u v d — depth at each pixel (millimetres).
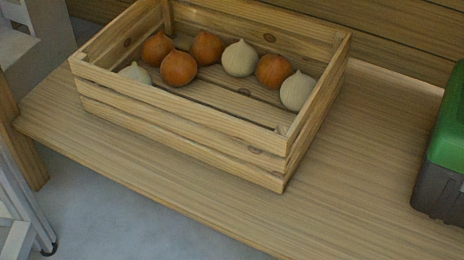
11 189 757
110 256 935
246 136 714
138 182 796
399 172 799
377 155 826
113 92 824
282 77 899
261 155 726
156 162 825
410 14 949
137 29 968
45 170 1045
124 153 840
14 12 1277
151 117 808
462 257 680
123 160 829
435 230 717
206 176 803
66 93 952
